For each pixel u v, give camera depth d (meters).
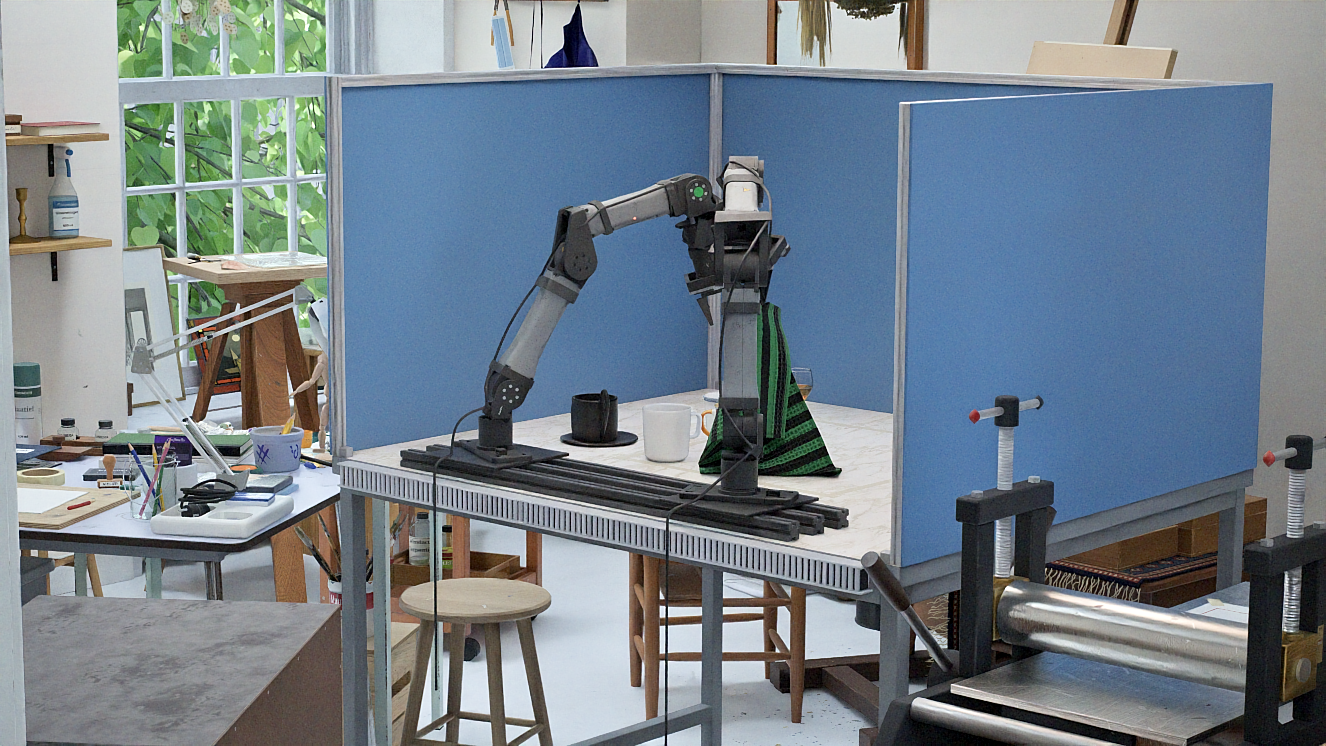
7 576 1.198
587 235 4.479
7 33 7.064
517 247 4.999
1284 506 6.456
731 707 6.286
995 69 6.895
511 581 5.596
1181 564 5.290
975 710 3.489
